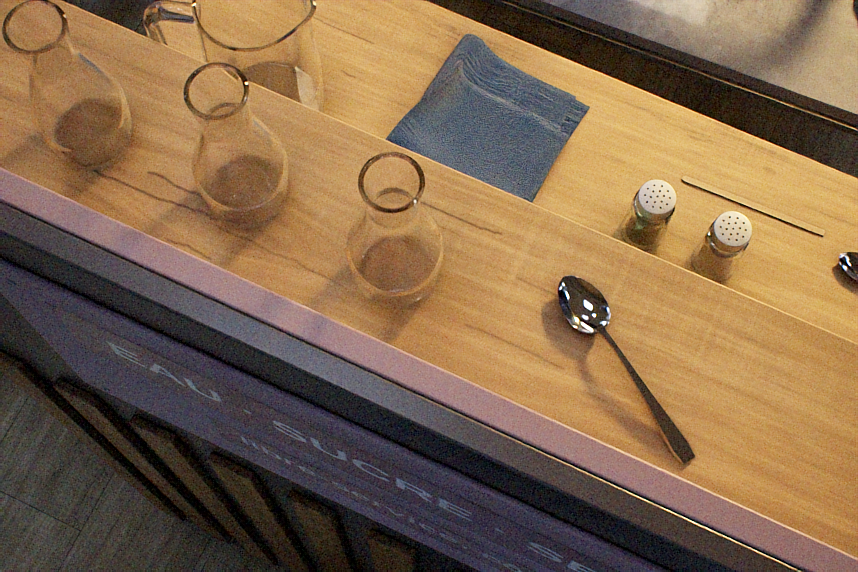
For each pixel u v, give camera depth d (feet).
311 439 2.544
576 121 3.841
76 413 4.161
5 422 6.543
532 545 2.494
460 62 3.759
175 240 2.543
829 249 3.708
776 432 2.421
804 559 2.017
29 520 6.363
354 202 2.581
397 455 2.298
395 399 2.101
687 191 3.768
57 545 6.320
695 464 2.396
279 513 4.115
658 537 2.029
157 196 2.578
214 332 2.143
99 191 2.579
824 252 3.704
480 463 2.124
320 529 3.760
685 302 2.515
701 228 3.725
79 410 3.807
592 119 3.850
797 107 4.642
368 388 2.107
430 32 3.951
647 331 2.491
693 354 2.475
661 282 2.529
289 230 2.556
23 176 2.589
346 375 2.114
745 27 4.587
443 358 2.463
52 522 6.361
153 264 2.180
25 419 6.551
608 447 2.078
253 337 2.135
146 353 2.512
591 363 2.465
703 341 2.486
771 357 2.476
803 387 2.455
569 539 2.279
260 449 2.974
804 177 3.791
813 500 2.375
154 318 2.261
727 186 3.776
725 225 3.445
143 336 2.372
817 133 7.240
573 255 2.547
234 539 6.061
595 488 2.052
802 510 2.368
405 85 3.881
